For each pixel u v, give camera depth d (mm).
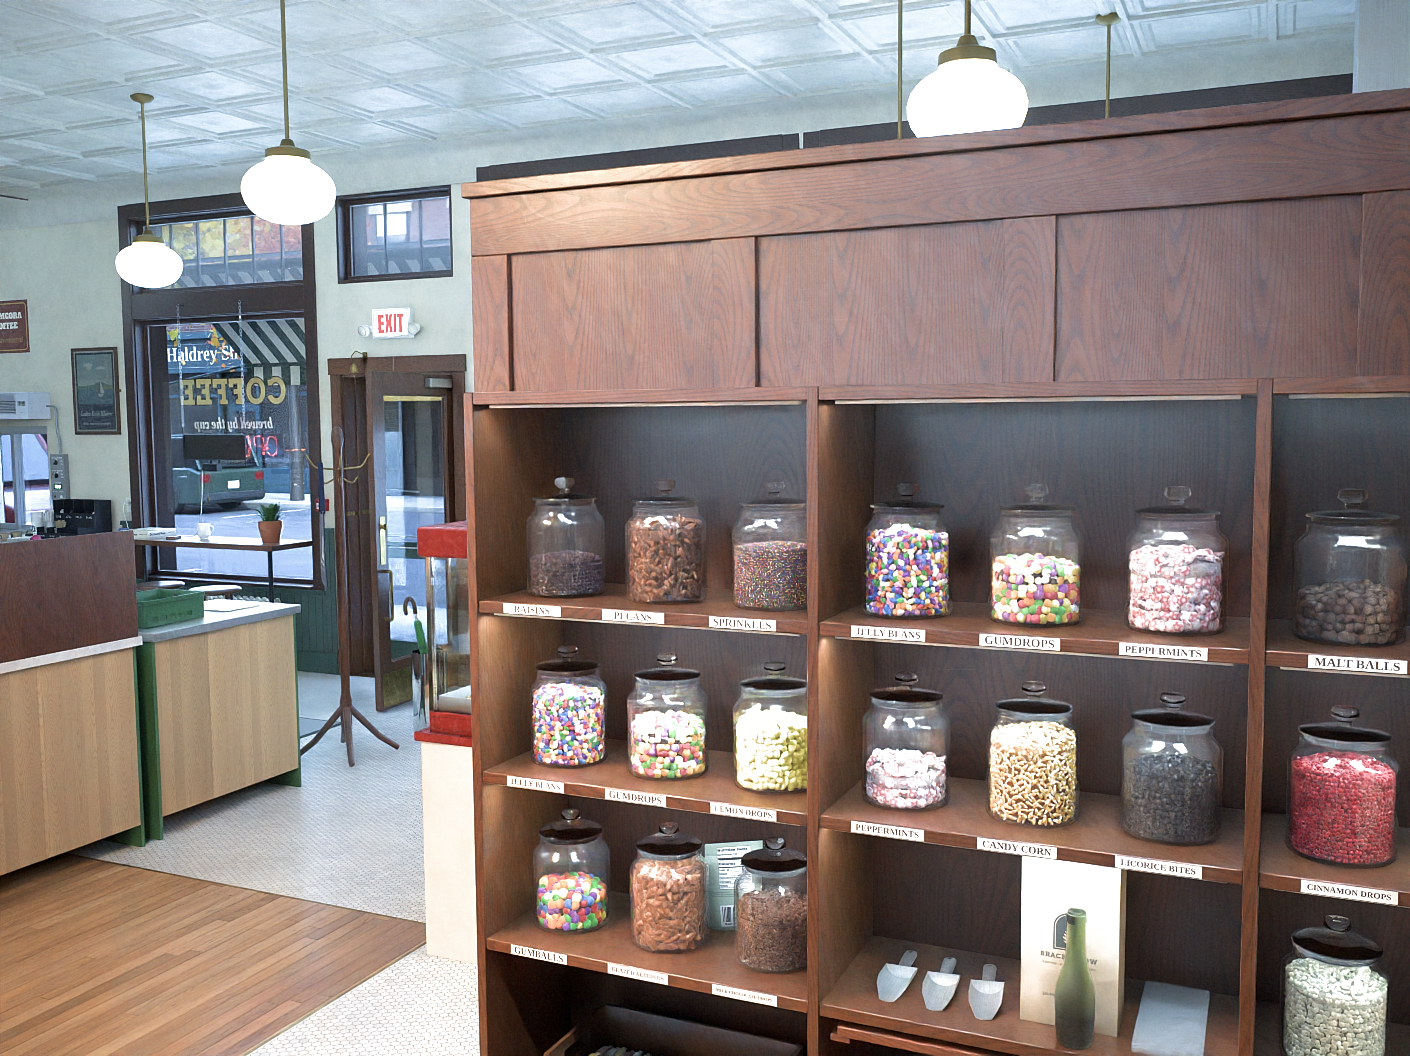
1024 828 1987
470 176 8179
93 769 5131
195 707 5610
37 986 4051
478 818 2341
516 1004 2462
